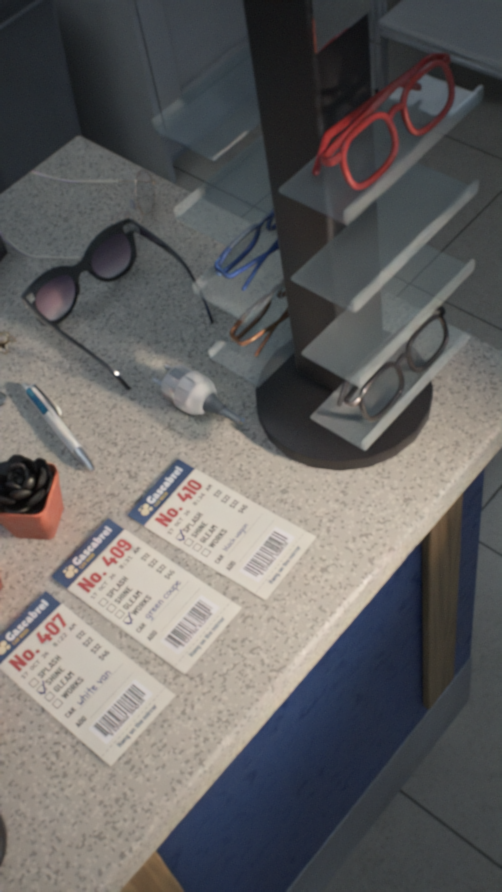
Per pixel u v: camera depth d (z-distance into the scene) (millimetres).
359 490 985
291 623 914
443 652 1401
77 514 1005
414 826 1701
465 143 2651
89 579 961
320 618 913
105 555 973
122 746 864
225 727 866
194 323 1132
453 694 1603
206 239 1206
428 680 1419
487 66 2484
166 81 2487
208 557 961
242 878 1240
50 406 1087
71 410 1081
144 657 911
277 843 1281
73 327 1149
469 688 1668
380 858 1678
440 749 1769
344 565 941
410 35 2575
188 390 1030
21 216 1265
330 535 961
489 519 2015
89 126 2753
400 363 927
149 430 1054
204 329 1125
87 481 1026
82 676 906
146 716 877
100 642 923
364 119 709
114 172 1294
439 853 1673
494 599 1917
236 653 903
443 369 1058
